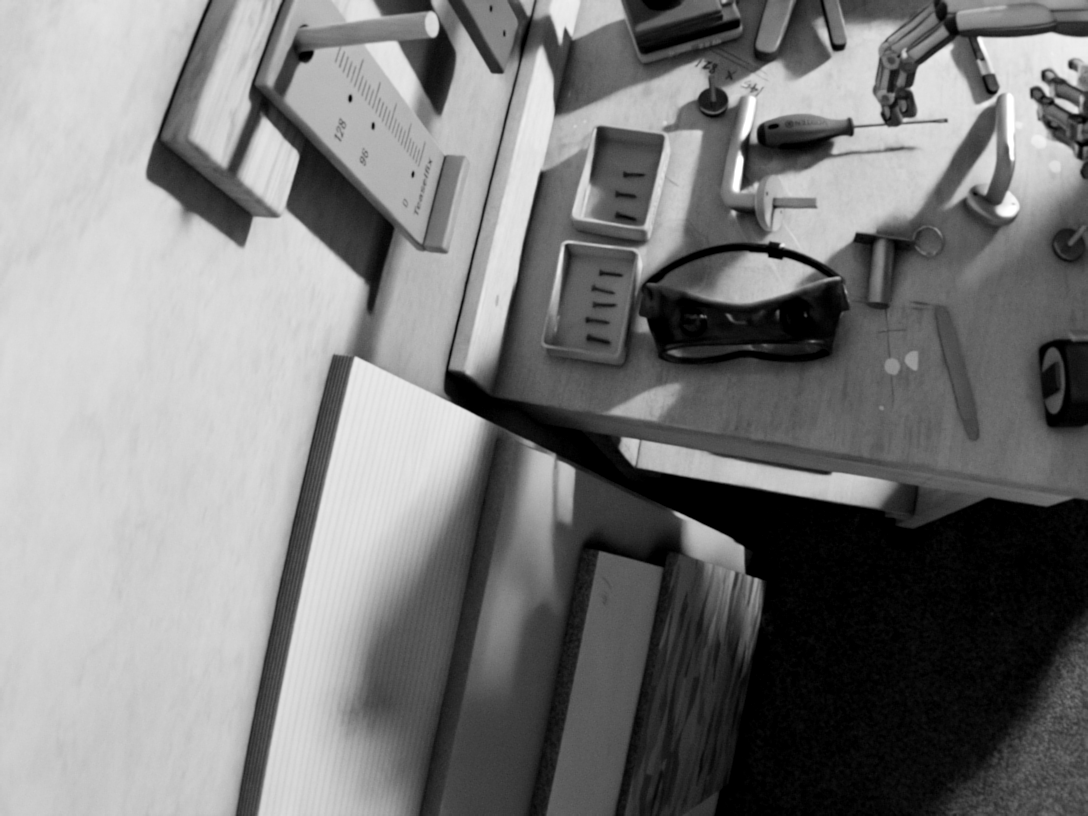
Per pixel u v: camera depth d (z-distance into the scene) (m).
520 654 0.781
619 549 0.978
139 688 0.412
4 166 0.288
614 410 0.823
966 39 0.828
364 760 0.610
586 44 0.913
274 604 0.538
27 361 0.317
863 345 0.788
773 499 1.650
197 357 0.428
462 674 0.700
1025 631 1.499
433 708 0.690
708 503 1.674
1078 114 0.687
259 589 0.518
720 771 1.471
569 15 0.893
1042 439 0.736
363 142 0.494
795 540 1.625
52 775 0.352
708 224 0.843
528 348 0.853
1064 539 1.517
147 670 0.418
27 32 0.283
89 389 0.355
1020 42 0.816
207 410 0.443
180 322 0.410
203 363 0.434
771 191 0.798
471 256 0.787
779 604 1.607
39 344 0.322
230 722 0.501
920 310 0.783
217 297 0.436
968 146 0.805
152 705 0.424
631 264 0.846
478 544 0.722
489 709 0.738
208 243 0.421
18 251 0.303
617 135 0.863
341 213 0.548
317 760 0.561
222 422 0.458
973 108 0.812
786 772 1.538
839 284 0.738
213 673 0.478
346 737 0.588
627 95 0.890
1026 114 0.799
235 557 0.488
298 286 0.512
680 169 0.861
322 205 0.523
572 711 0.859
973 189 0.779
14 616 0.324
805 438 0.782
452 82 0.680
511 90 0.816
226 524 0.475
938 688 1.513
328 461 0.549
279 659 0.529
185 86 0.370
